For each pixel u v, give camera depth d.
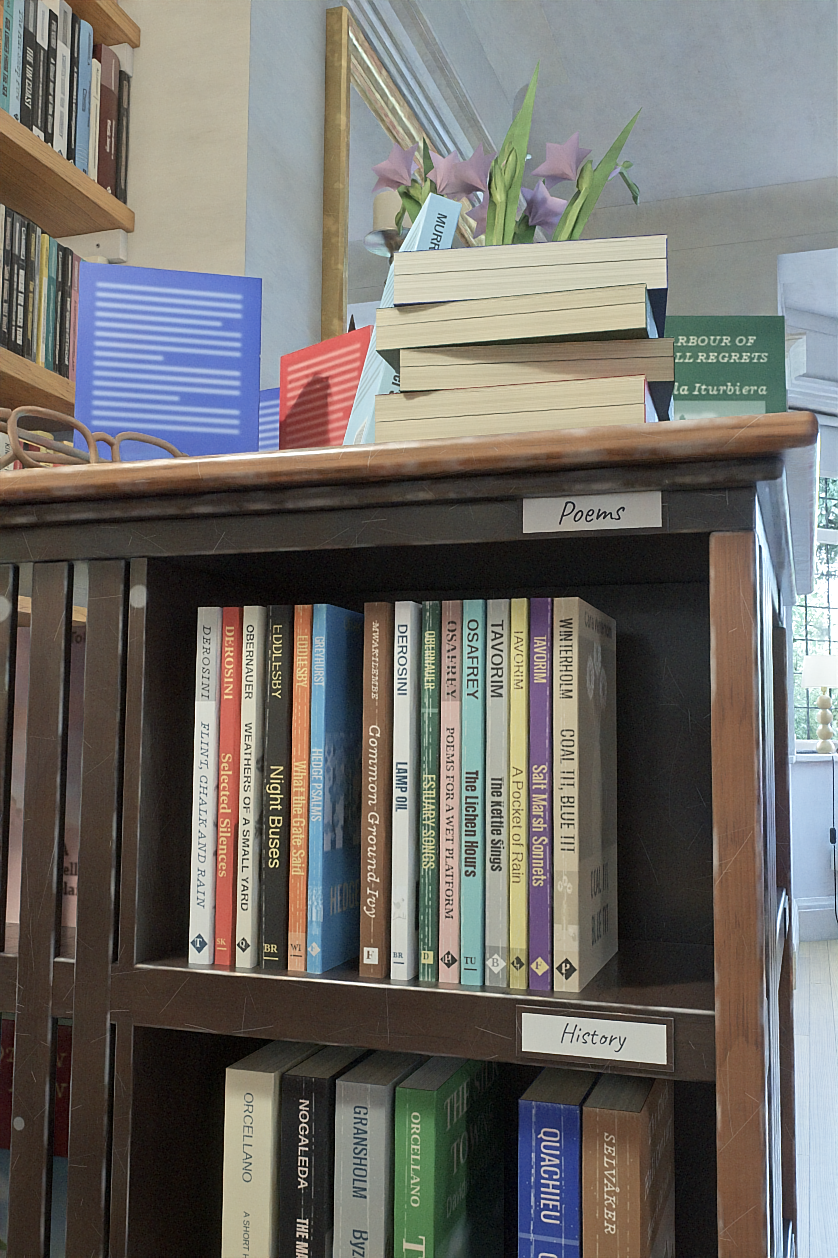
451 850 0.553
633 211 4.154
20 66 1.510
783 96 3.416
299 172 1.863
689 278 4.158
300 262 1.860
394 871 0.558
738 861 0.493
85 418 0.829
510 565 0.618
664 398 0.573
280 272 1.788
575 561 0.602
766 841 0.529
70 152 1.616
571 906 0.533
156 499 0.589
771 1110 0.520
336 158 1.952
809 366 5.017
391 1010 0.539
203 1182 0.644
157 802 0.606
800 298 4.868
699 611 0.671
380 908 0.559
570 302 0.546
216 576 0.672
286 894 0.577
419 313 0.567
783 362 0.927
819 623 5.143
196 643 0.648
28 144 1.500
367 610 0.575
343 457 0.542
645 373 0.548
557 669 0.545
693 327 0.932
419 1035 0.534
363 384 0.747
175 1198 0.616
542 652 0.547
